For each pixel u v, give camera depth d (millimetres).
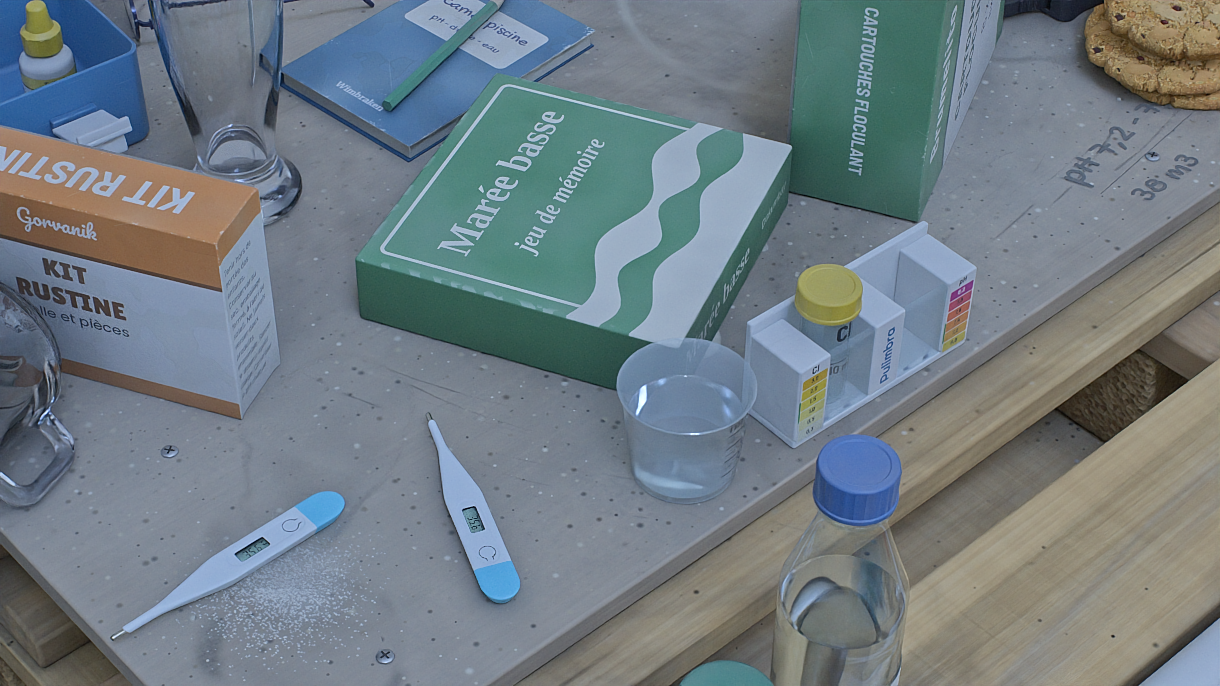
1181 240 1174
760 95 1242
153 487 1014
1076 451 1229
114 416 1048
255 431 1041
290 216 1160
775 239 1148
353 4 1306
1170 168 1195
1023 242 1148
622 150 1138
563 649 960
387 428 1043
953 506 1197
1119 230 1156
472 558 971
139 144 1204
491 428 1044
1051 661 961
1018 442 1234
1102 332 1119
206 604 962
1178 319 1157
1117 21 1227
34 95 1142
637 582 974
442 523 998
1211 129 1222
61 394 1059
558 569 978
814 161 1156
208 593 960
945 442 1060
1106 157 1202
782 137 1213
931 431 1066
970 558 1005
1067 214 1165
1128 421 1207
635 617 978
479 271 1066
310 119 1222
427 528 996
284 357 1079
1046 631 974
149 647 944
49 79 1183
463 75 1234
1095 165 1197
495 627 953
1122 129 1219
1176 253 1166
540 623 955
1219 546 1012
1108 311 1131
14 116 1141
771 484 1018
